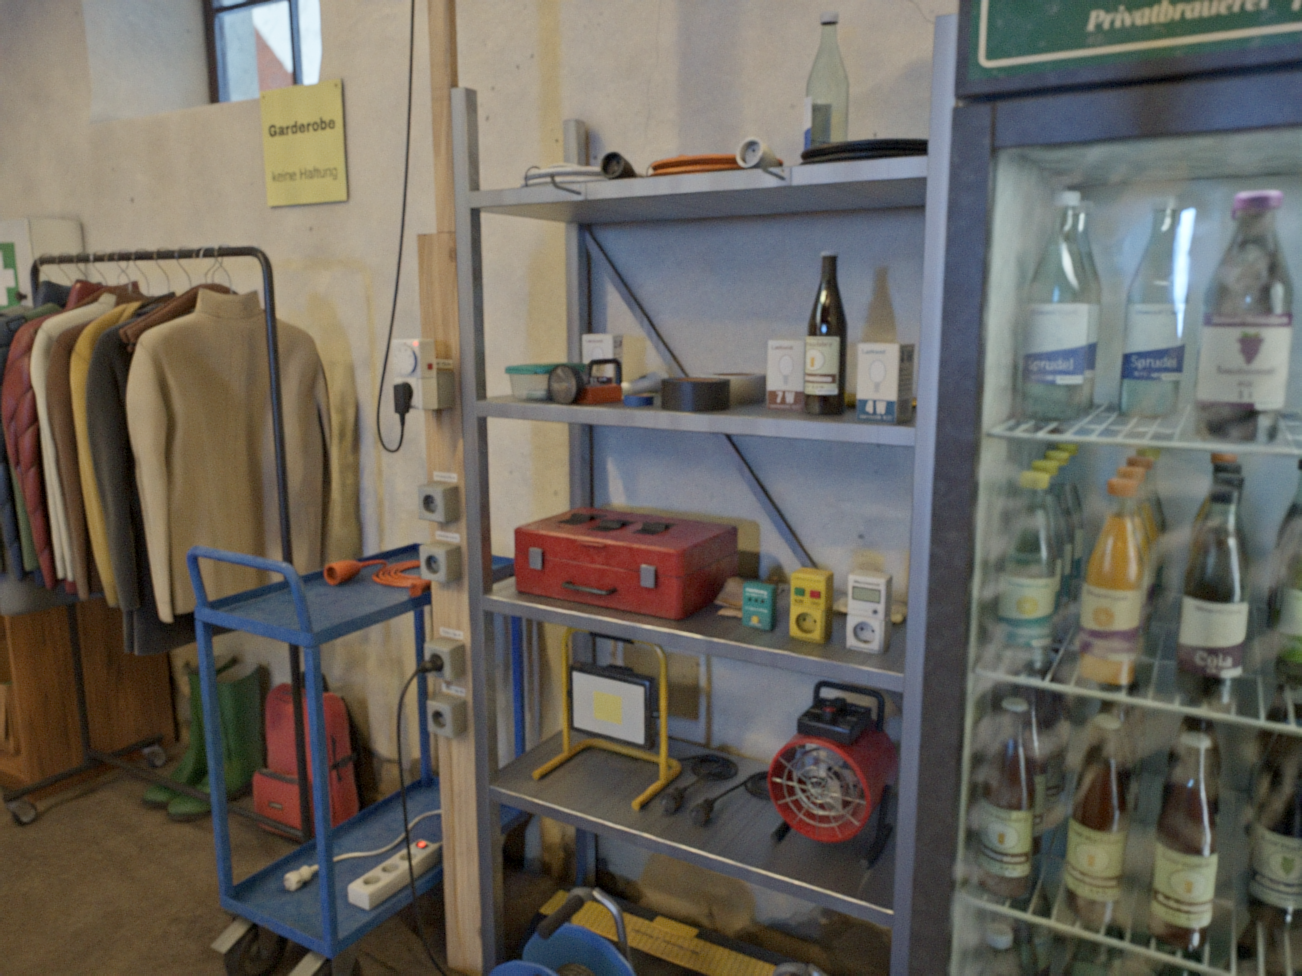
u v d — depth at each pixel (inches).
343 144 95.14
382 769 106.81
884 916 61.38
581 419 67.33
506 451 91.12
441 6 68.08
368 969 82.84
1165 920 45.66
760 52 72.65
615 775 78.99
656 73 77.31
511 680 95.25
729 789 75.45
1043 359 48.99
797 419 59.51
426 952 85.02
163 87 121.11
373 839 90.42
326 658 108.80
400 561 93.16
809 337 61.38
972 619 47.37
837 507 75.35
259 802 102.32
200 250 87.36
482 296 71.43
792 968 61.96
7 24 121.10
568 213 73.19
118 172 114.40
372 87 92.71
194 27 122.56
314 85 95.89
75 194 119.41
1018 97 41.40
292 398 92.46
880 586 60.89
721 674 82.94
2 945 86.00
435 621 77.60
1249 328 40.02
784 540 77.01
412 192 92.08
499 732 96.97
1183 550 60.46
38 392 87.54
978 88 41.09
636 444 83.73
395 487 99.18
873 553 74.39
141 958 84.27
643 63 77.73
